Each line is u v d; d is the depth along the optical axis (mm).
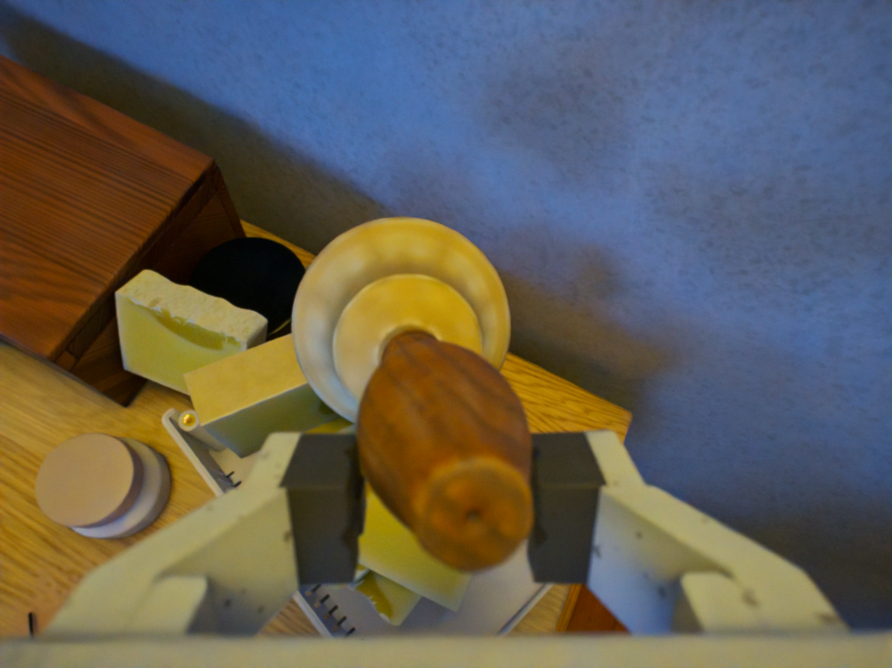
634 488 75
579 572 82
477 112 270
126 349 337
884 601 581
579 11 206
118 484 317
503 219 332
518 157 283
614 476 78
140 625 54
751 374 349
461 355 80
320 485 77
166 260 345
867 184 211
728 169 234
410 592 270
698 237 273
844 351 294
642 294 331
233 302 359
